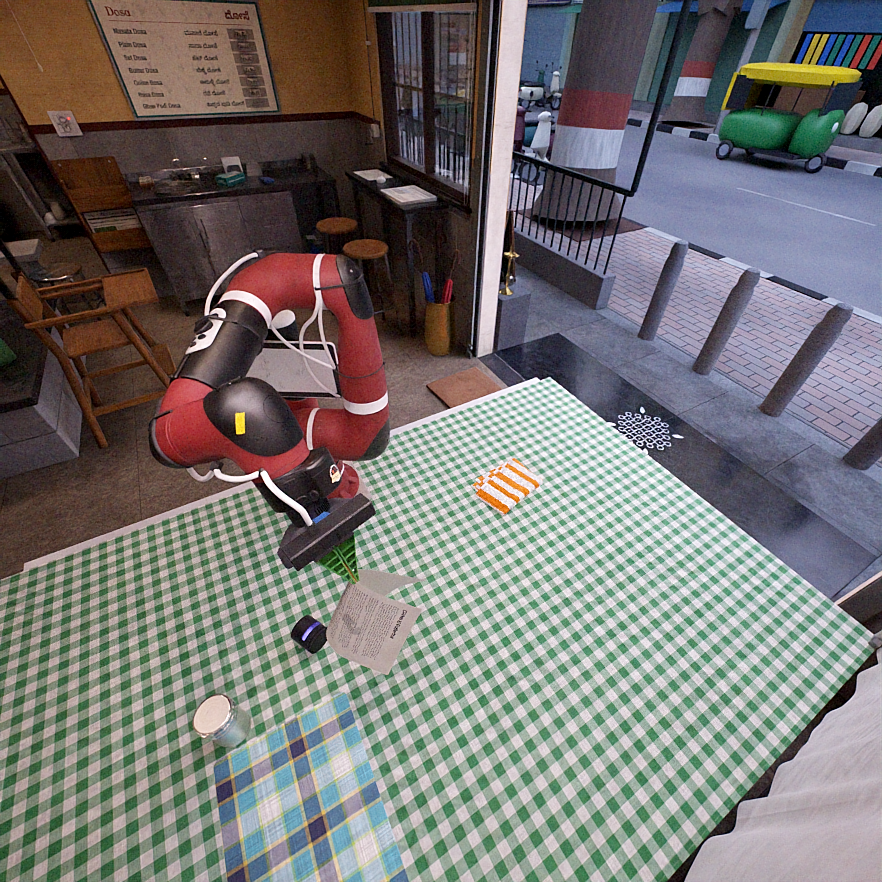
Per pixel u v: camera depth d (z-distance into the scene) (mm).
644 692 975
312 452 582
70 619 1060
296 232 3522
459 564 1196
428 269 3426
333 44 3318
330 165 3812
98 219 3241
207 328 667
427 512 1321
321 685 968
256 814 807
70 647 1013
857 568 2006
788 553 2056
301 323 3521
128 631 1043
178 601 1099
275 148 3538
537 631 1068
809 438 2667
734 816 1357
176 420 535
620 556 1227
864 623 1455
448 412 1673
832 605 1137
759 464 2486
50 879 740
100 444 2428
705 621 1097
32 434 2198
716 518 1333
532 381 1836
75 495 2200
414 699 953
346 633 743
